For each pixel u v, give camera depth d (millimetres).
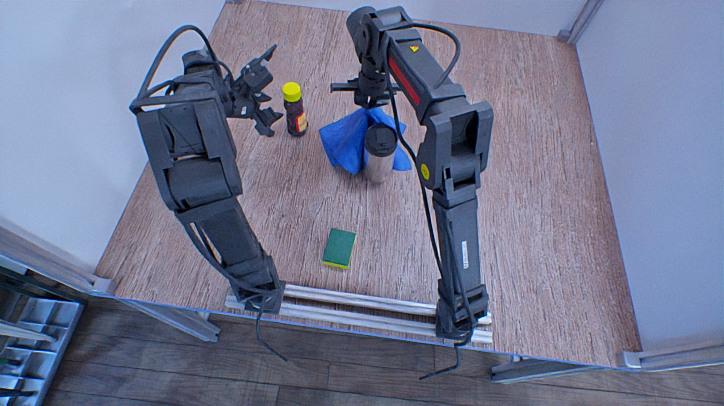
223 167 432
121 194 848
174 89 549
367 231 862
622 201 881
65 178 686
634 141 866
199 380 1357
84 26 682
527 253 851
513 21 1193
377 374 1390
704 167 671
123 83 806
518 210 904
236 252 565
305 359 1405
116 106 794
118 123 807
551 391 1384
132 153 867
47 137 637
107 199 804
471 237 581
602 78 1028
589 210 911
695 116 705
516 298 801
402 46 548
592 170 969
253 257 593
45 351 1342
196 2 1057
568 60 1166
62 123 663
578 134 1025
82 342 1402
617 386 1400
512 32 1220
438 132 466
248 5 1233
